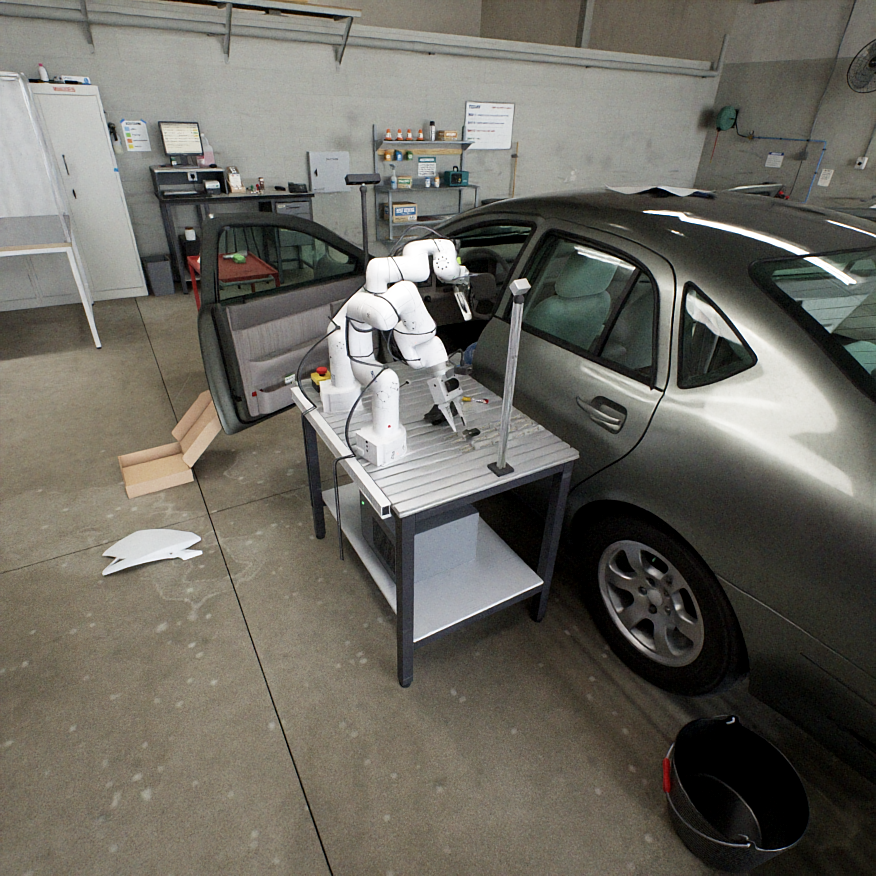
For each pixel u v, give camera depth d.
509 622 2.133
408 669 1.833
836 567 1.248
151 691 1.841
